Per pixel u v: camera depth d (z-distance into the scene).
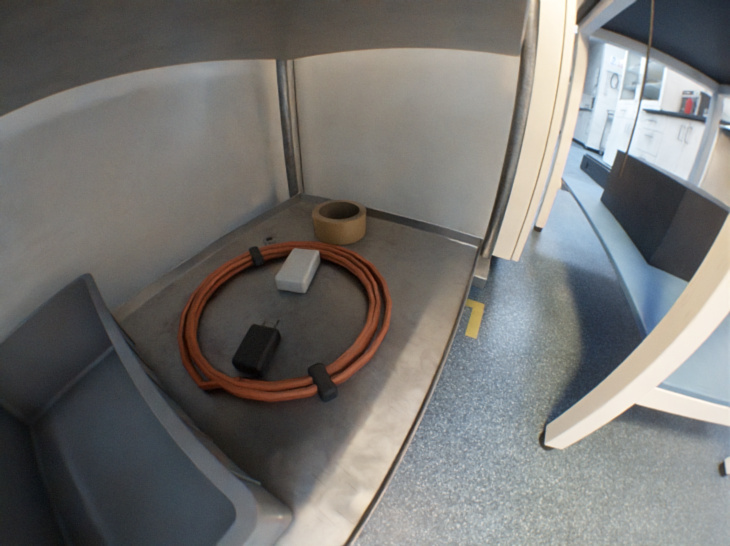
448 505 0.248
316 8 0.156
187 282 0.393
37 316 0.163
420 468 0.296
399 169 0.566
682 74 0.270
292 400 0.245
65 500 0.094
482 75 0.368
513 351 0.448
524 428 0.323
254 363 0.255
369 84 0.483
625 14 0.234
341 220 0.454
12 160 0.141
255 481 0.157
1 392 0.107
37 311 0.163
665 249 0.263
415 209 0.602
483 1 0.115
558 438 0.256
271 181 0.630
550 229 0.857
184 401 0.229
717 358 0.126
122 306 0.312
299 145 0.672
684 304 0.118
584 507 0.193
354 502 0.165
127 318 0.318
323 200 0.611
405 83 0.448
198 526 0.128
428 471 0.291
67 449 0.139
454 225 0.571
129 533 0.101
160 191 0.385
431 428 0.345
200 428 0.208
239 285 0.389
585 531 0.162
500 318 0.519
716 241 0.086
